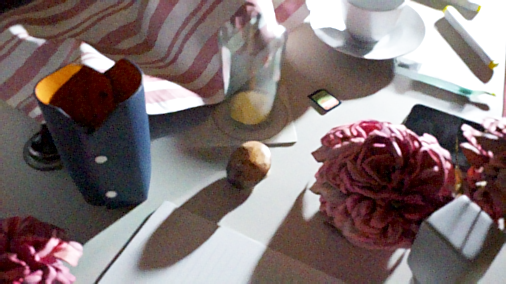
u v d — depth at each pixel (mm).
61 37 686
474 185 441
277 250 498
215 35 649
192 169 560
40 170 551
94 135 441
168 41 669
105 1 724
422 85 656
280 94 636
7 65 632
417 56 693
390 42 701
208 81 641
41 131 549
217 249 491
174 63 665
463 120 605
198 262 482
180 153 574
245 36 647
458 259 390
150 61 667
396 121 614
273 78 658
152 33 682
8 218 479
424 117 607
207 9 659
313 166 567
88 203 526
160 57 675
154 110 569
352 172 423
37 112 524
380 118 617
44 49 635
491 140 419
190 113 614
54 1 735
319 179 485
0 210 520
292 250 499
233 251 491
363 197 428
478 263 396
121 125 447
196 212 524
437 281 422
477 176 440
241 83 634
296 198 538
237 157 533
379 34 677
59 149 475
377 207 416
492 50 706
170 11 666
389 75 667
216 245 494
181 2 663
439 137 587
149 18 680
